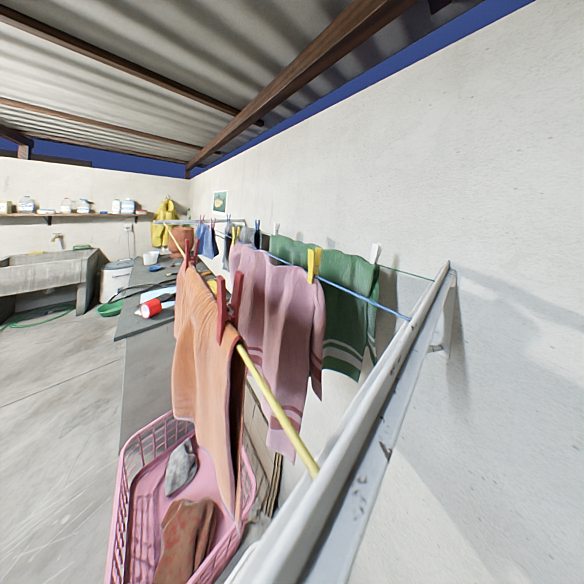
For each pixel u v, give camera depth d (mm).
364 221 492
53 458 810
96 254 2071
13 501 692
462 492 319
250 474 673
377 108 480
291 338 272
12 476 753
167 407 952
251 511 694
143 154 2313
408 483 382
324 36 568
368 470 73
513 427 280
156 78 850
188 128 1476
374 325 321
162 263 1735
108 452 837
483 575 295
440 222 363
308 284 273
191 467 788
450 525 329
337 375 532
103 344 1453
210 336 153
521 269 282
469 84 341
